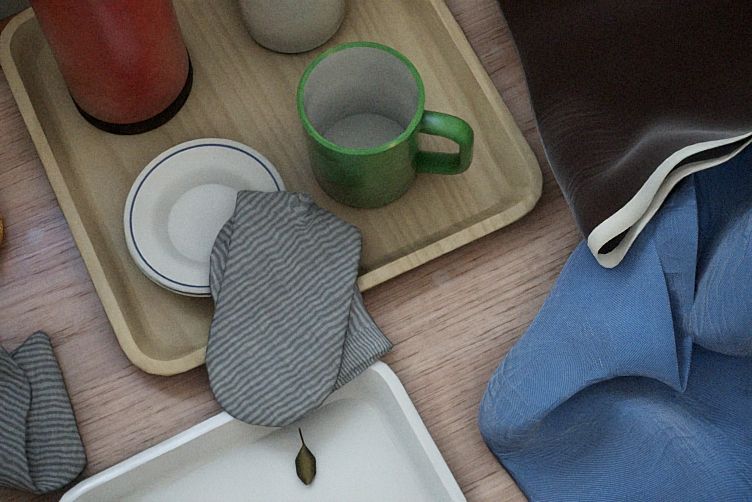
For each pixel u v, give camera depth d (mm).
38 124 1015
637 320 902
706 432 915
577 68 969
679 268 888
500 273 988
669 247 889
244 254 949
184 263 975
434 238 992
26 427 946
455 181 1011
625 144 941
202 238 988
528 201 983
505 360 924
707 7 937
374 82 983
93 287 993
